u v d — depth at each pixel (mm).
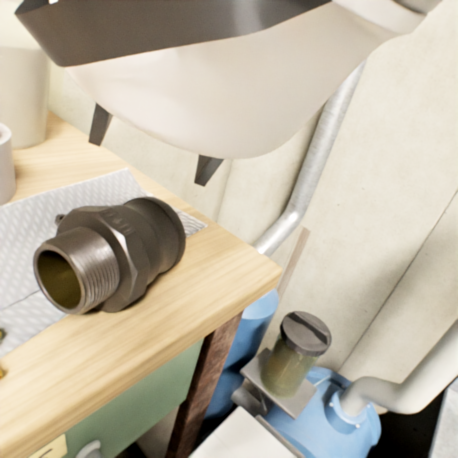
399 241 717
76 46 63
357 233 774
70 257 147
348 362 888
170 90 69
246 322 719
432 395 490
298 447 625
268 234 754
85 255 153
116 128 614
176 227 203
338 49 63
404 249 714
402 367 790
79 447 206
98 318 186
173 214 205
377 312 796
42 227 233
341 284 838
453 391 715
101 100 77
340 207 784
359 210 756
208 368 313
